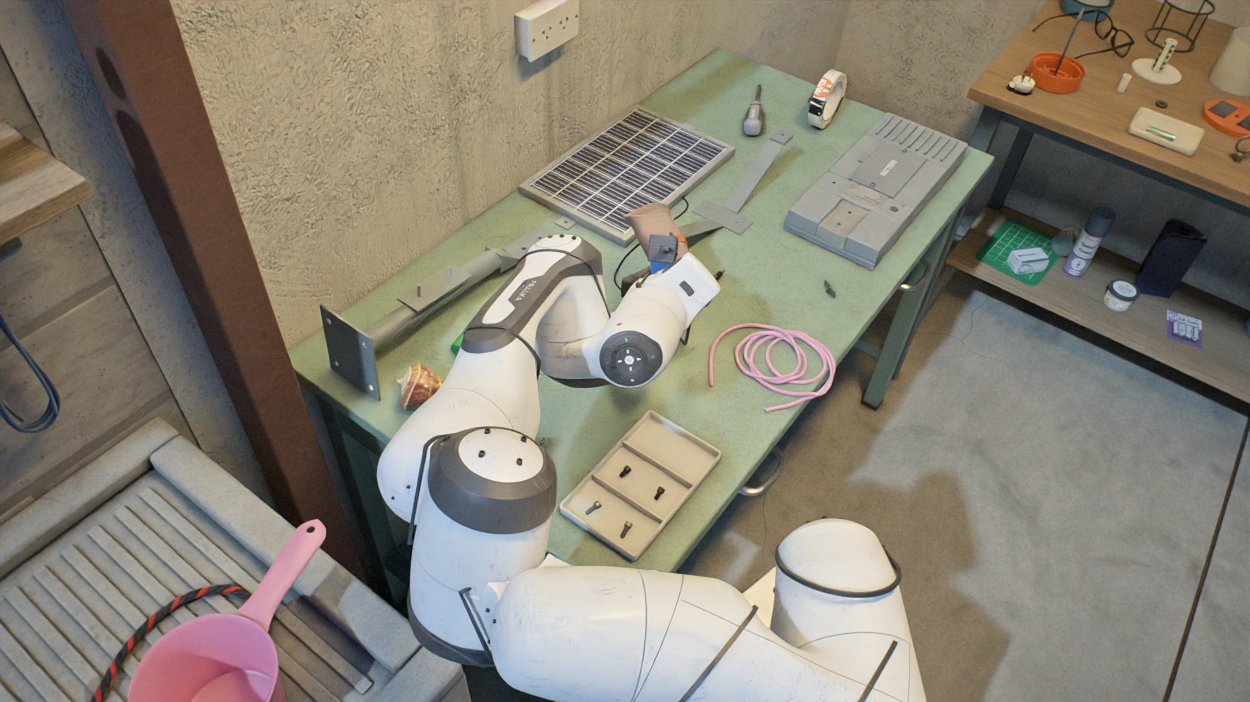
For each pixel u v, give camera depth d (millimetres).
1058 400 2298
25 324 942
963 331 2455
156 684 859
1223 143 1618
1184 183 1604
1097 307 2251
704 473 1160
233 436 1288
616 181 1581
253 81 1036
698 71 1887
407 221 1386
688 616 672
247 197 1108
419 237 1429
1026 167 2486
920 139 1668
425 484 763
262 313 1092
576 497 1141
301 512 1351
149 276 1043
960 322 2479
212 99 1002
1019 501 2075
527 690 663
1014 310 2524
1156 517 2061
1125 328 2203
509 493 671
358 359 1205
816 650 706
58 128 873
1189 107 1700
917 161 1612
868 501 2056
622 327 999
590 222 1498
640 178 1591
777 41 2231
